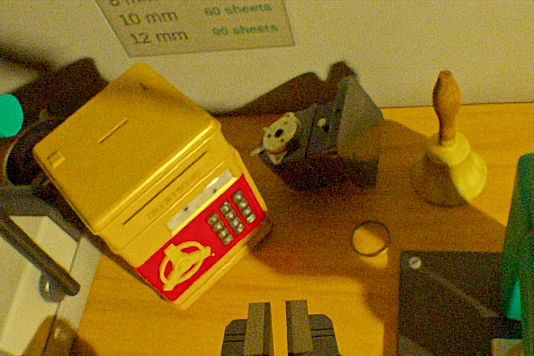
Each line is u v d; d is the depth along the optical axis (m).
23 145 0.713
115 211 0.469
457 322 0.528
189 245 0.550
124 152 0.497
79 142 0.519
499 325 0.516
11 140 0.851
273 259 0.628
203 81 0.709
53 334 0.598
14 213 0.615
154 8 0.614
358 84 0.606
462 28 0.574
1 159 0.835
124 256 0.508
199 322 0.611
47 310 0.591
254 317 0.168
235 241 0.607
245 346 0.150
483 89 0.645
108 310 0.648
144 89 0.534
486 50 0.594
